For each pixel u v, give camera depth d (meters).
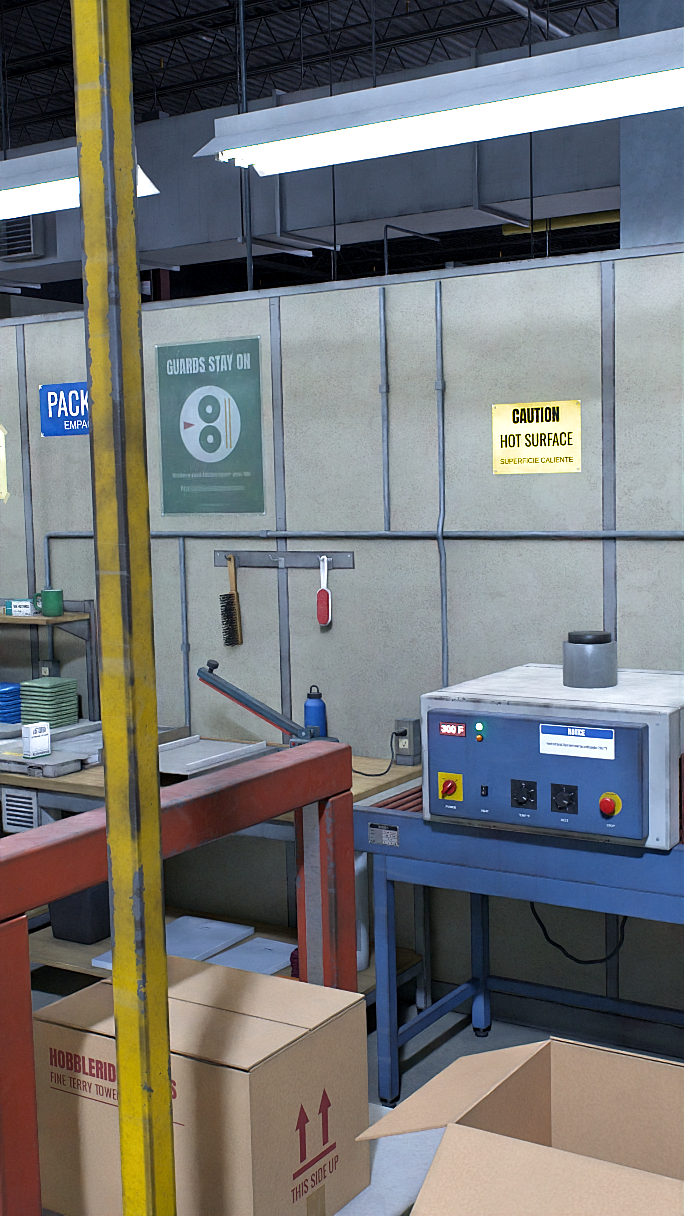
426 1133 2.355
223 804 2.109
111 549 1.443
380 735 4.826
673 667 4.246
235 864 5.219
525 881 3.742
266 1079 1.941
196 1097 1.959
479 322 4.477
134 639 1.451
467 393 4.524
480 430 4.512
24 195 4.229
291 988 2.195
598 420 4.297
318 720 4.784
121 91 1.409
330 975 2.399
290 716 5.017
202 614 5.188
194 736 4.783
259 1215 1.937
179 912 5.232
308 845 2.392
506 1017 4.666
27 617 5.277
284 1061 1.977
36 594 5.317
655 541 4.238
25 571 5.647
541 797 3.599
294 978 4.382
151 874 1.486
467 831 3.821
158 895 1.497
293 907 5.092
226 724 5.178
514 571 4.496
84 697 5.542
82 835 1.852
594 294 4.265
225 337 5.011
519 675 4.143
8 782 4.677
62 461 5.483
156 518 5.260
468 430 4.535
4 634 5.744
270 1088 1.950
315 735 4.666
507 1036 4.557
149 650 1.472
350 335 4.735
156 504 5.253
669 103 3.274
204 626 5.188
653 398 4.198
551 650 4.454
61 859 1.818
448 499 4.598
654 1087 1.916
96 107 1.398
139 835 1.468
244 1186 1.928
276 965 4.576
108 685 1.464
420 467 4.642
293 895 5.087
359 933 2.450
